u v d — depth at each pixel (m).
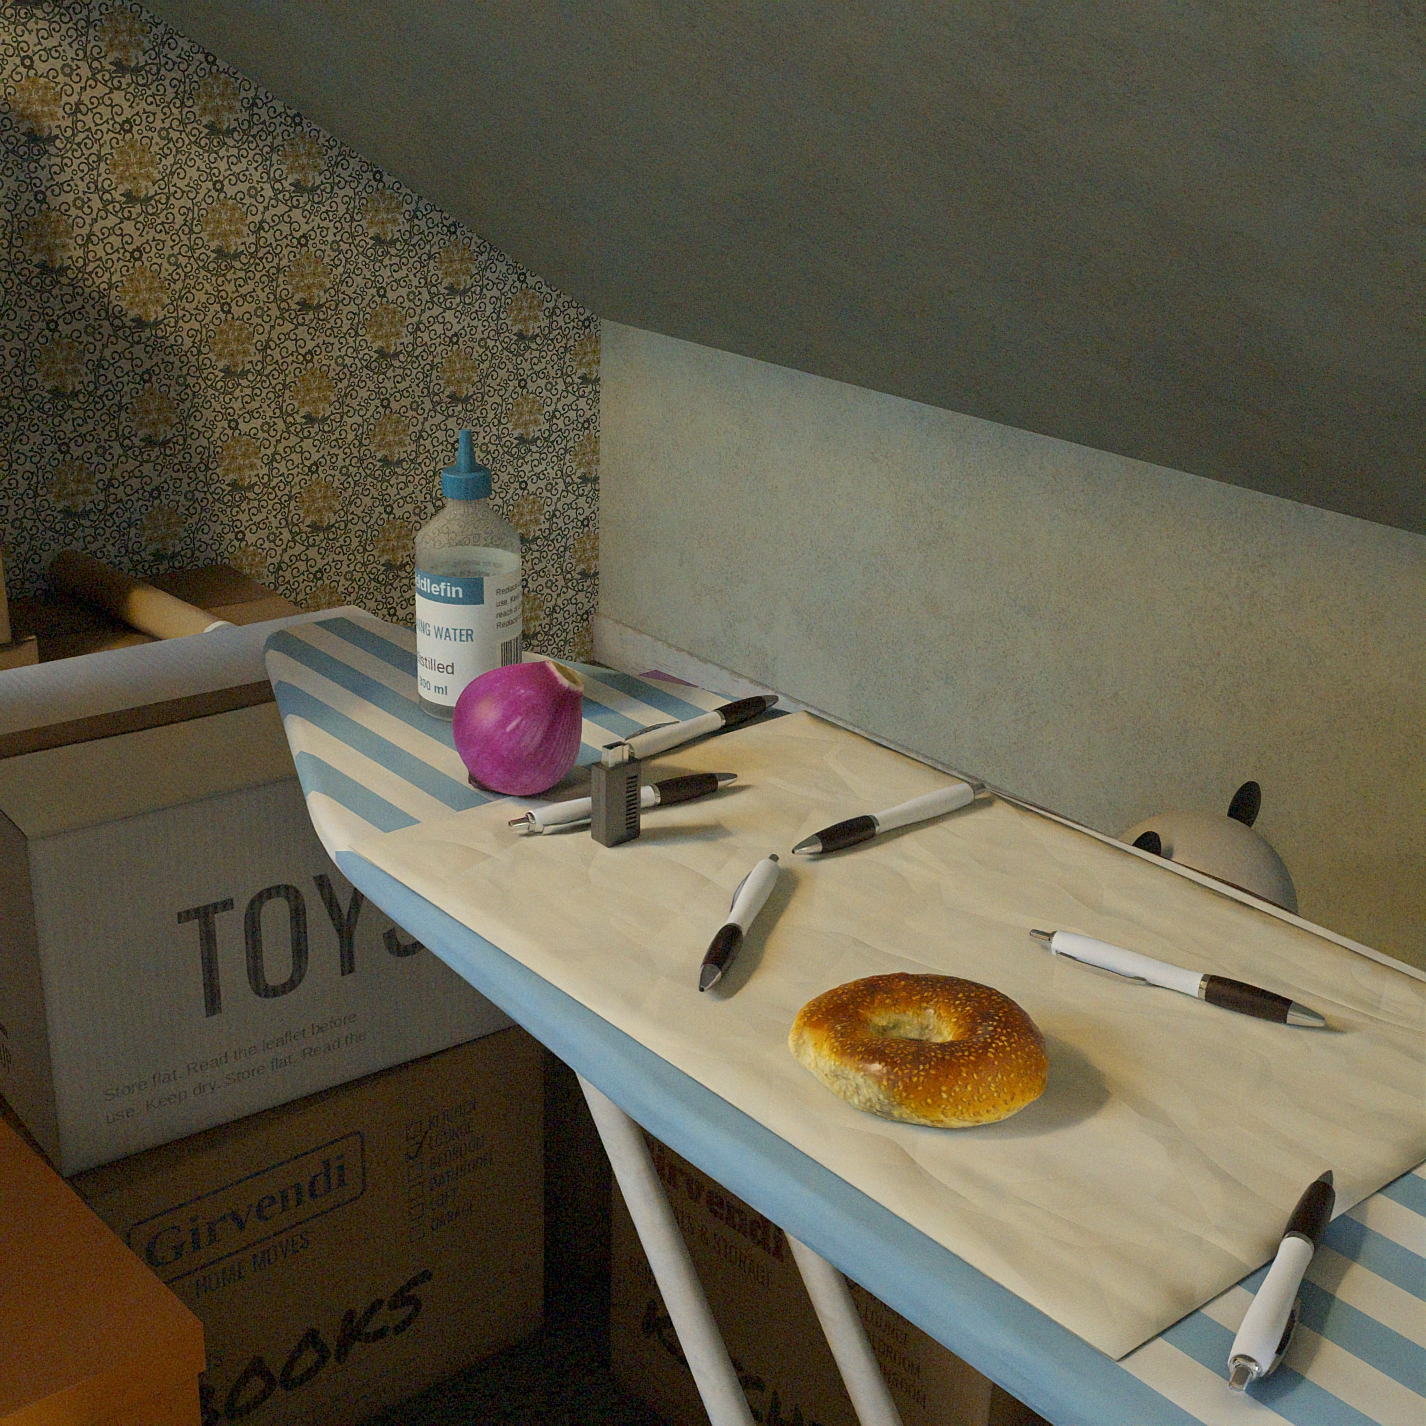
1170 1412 0.644
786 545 3.257
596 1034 0.854
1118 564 2.729
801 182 2.156
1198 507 2.605
